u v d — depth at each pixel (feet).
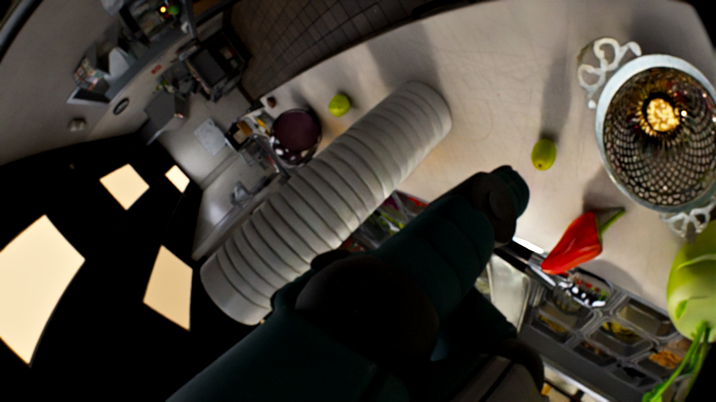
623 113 0.221
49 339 1.180
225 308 0.470
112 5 1.786
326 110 1.352
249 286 0.488
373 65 0.745
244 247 0.507
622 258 0.363
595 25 0.173
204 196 17.525
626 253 0.344
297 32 6.260
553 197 0.520
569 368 1.178
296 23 5.881
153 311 4.958
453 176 0.879
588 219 0.381
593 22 0.172
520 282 1.068
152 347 3.895
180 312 6.075
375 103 0.924
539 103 0.390
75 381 1.184
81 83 2.855
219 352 6.185
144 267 5.985
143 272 5.763
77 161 4.894
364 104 0.993
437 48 0.505
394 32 0.561
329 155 0.582
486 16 0.340
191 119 17.241
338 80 0.992
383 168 0.579
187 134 17.422
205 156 18.840
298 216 0.527
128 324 3.699
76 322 2.152
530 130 0.460
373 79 0.809
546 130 0.419
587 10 0.166
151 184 10.627
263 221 0.529
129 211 7.102
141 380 2.769
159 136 16.049
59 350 1.278
